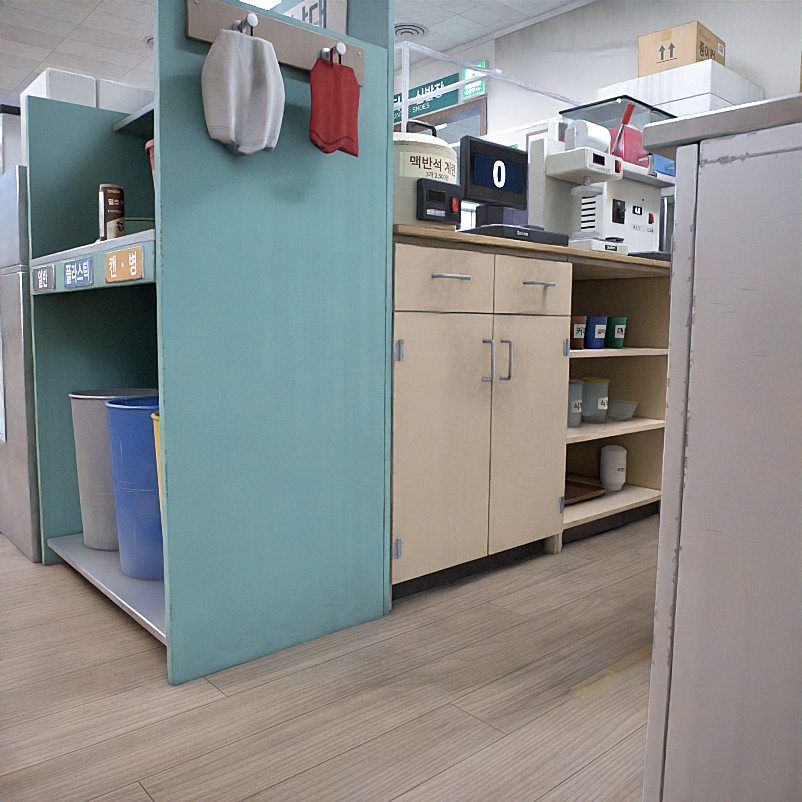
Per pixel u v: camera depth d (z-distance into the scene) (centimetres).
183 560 133.7
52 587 183.7
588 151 222.6
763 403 49.6
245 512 141.8
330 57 140.8
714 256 51.6
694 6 375.2
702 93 315.5
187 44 125.6
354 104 145.0
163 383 128.4
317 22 173.6
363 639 156.4
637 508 255.1
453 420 179.3
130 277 134.9
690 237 53.0
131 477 165.1
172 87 124.5
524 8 442.1
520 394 196.1
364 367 158.8
